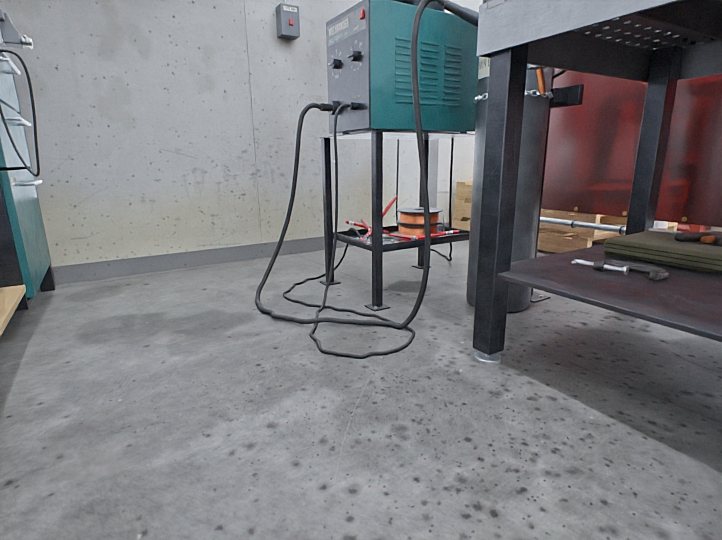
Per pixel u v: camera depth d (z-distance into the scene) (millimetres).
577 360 1132
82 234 1907
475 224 1470
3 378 1074
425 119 1539
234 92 2112
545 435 828
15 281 1250
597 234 2167
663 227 2019
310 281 1900
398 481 715
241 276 1996
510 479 716
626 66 1259
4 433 855
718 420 868
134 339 1301
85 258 1932
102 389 1016
